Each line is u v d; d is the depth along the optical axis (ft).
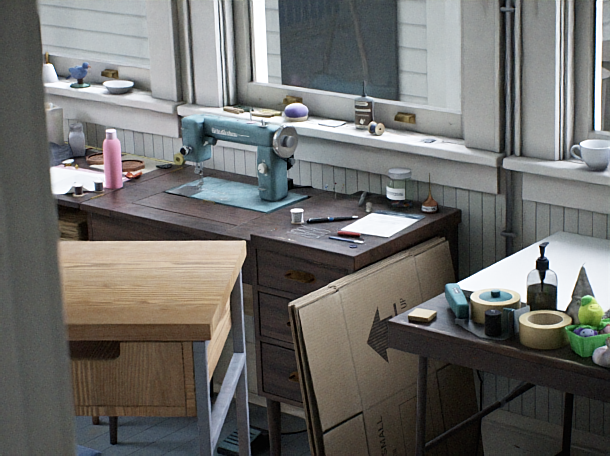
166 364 10.439
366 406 13.746
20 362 3.437
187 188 16.044
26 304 3.423
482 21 14.396
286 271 14.376
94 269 11.397
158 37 16.876
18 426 3.412
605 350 11.501
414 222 14.570
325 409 13.373
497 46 14.327
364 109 15.505
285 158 15.359
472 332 12.232
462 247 15.242
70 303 10.773
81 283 11.134
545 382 11.786
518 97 14.329
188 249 11.735
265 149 15.378
